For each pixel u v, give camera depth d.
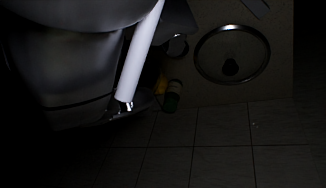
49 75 0.065
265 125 0.511
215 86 0.577
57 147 0.806
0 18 0.062
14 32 0.057
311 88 0.543
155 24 0.073
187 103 0.656
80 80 0.072
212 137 0.549
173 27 0.104
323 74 0.560
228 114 0.584
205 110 0.632
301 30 0.738
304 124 0.479
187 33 0.118
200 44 0.480
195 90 0.607
